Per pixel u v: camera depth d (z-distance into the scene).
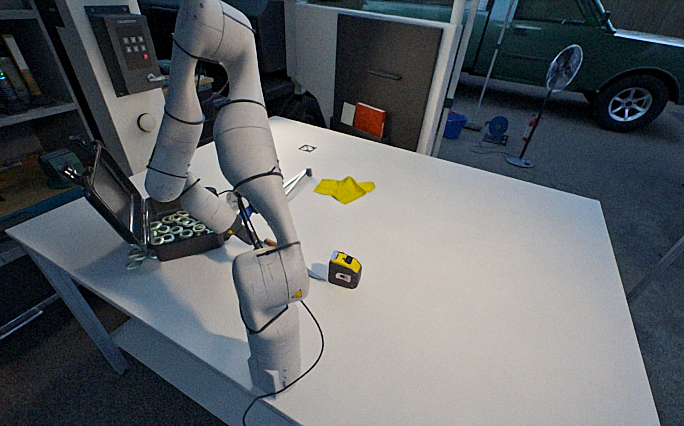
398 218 1.112
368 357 0.688
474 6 1.481
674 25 5.976
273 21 2.149
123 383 1.420
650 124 5.146
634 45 4.129
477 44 4.894
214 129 0.480
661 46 4.024
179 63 0.511
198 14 0.467
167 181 0.624
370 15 1.705
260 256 0.448
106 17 1.091
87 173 0.708
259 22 2.047
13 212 1.234
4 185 1.376
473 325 0.772
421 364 0.683
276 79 2.445
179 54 0.505
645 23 6.133
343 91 2.025
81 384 1.405
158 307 0.755
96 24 1.114
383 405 0.611
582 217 1.195
